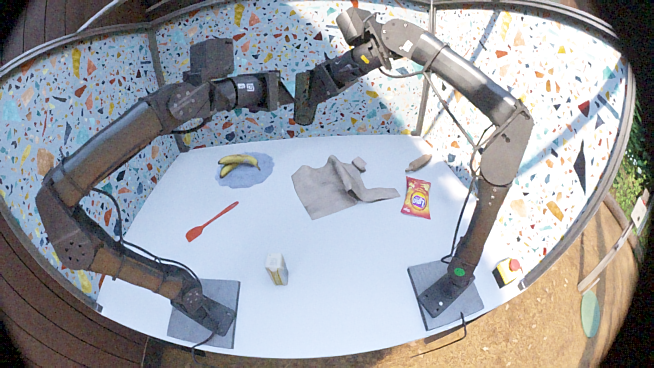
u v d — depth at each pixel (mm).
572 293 659
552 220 317
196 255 574
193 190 828
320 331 406
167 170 973
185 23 685
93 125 455
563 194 278
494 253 500
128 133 190
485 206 271
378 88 983
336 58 373
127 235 619
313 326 417
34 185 202
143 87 724
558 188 297
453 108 785
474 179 266
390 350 927
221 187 835
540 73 285
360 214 690
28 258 191
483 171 242
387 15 735
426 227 624
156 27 656
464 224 614
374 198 724
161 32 682
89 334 382
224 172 867
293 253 584
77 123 374
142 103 196
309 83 416
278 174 887
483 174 244
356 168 863
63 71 247
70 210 134
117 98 564
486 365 653
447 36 672
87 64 351
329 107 1045
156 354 778
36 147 203
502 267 408
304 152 1021
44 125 225
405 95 1005
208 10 667
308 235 633
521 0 203
